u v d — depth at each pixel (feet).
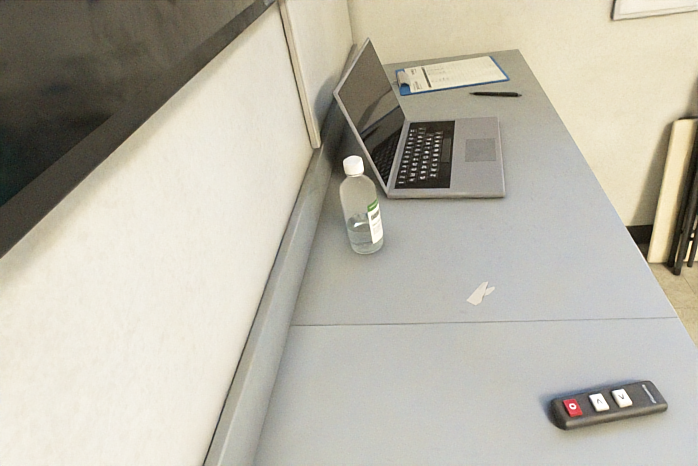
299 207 2.568
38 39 0.630
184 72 1.021
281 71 2.520
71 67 0.688
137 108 0.847
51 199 0.641
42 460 0.881
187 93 1.512
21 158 0.594
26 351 0.863
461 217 2.685
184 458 1.368
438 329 2.064
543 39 4.920
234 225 1.818
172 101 1.419
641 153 5.600
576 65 5.047
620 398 1.608
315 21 3.388
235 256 1.811
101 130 0.749
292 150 2.642
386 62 5.274
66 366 0.955
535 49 4.994
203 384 1.507
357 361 1.996
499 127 3.498
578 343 1.886
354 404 1.832
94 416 1.023
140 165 1.245
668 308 1.948
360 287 2.358
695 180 5.257
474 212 2.703
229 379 1.694
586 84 5.163
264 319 1.925
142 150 1.257
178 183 1.430
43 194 0.628
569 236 2.408
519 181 2.883
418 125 3.624
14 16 0.593
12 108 0.584
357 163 2.262
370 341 2.072
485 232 2.544
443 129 3.501
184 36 1.025
